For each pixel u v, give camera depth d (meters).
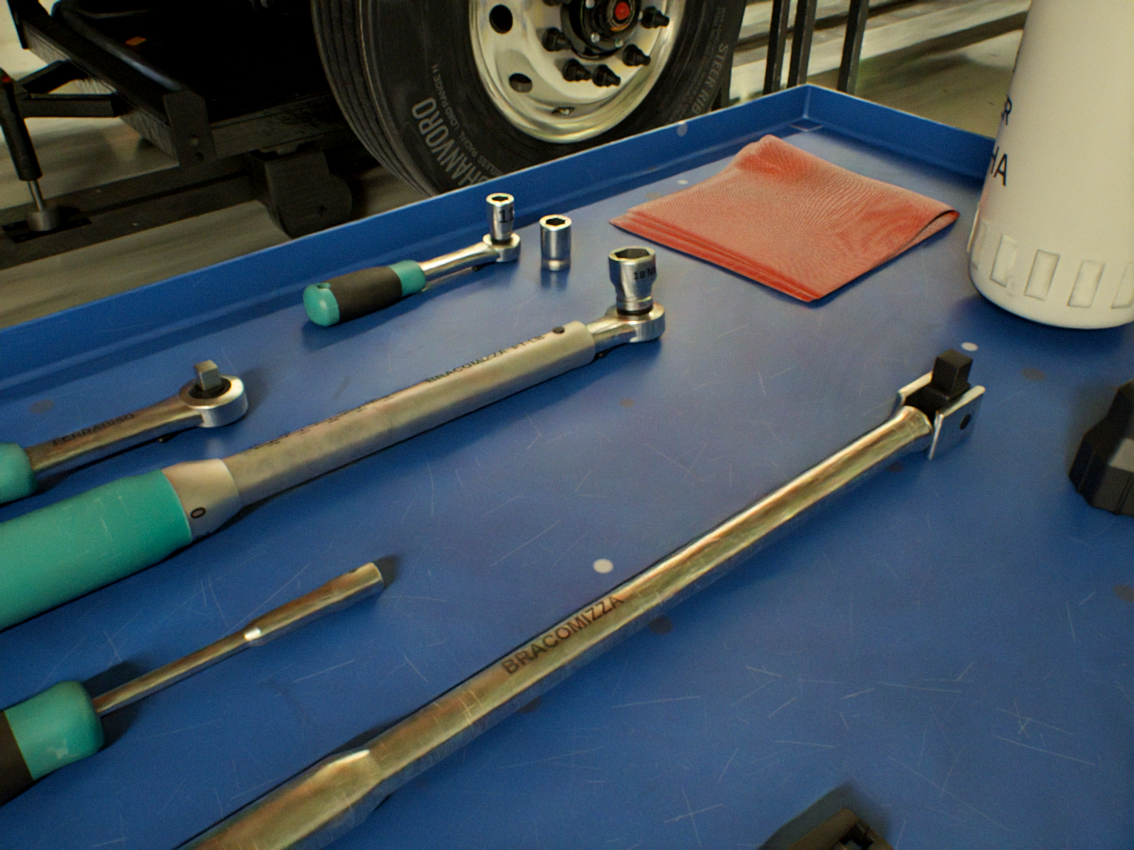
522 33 1.962
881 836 0.313
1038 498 0.447
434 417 0.476
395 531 0.430
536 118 2.164
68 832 0.316
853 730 0.346
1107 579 0.405
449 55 1.904
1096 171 0.491
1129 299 0.527
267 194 2.418
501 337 0.562
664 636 0.381
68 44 2.668
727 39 2.368
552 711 0.353
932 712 0.352
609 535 0.428
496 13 2.050
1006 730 0.346
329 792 0.302
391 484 0.456
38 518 0.382
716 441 0.482
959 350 0.549
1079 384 0.521
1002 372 0.531
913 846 0.311
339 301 0.562
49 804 0.324
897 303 0.593
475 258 0.619
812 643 0.378
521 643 0.379
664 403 0.509
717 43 2.349
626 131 2.307
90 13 2.947
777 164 0.733
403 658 0.373
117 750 0.340
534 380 0.510
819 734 0.345
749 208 0.688
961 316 0.580
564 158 0.705
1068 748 0.340
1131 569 0.410
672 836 0.314
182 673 0.353
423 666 0.370
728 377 0.528
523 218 0.693
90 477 0.461
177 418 0.476
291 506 0.444
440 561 0.415
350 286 0.567
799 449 0.477
